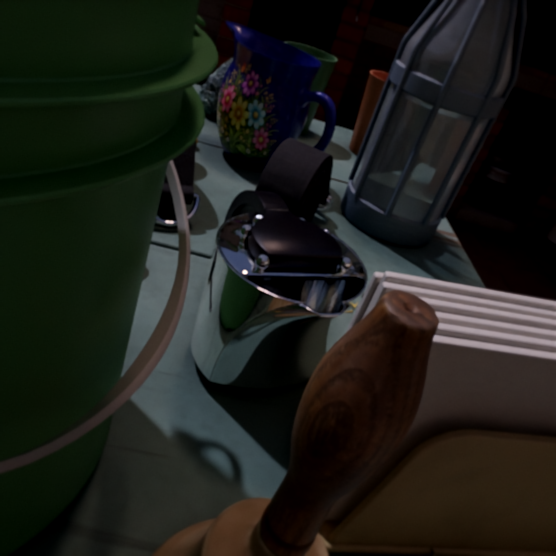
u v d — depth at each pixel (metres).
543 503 0.219
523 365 0.179
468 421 0.195
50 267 0.116
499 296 0.203
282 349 0.256
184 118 0.147
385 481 0.200
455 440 0.185
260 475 0.244
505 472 0.201
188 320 0.320
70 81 0.093
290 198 0.384
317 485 0.122
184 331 0.311
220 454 0.247
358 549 0.222
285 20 2.166
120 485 0.221
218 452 0.248
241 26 0.546
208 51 0.145
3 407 0.133
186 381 0.279
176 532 0.211
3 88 0.082
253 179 0.530
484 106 0.419
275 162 0.390
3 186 0.092
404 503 0.207
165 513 0.216
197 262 0.376
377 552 0.225
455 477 0.199
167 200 0.399
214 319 0.256
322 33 2.189
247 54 0.484
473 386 0.183
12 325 0.118
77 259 0.122
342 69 2.263
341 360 0.109
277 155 0.392
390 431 0.107
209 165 0.528
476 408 0.191
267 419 0.273
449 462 0.193
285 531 0.138
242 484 0.237
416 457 0.189
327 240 0.268
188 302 0.335
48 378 0.140
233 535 0.158
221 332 0.254
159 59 0.114
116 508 0.212
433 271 0.470
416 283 0.194
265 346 0.252
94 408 0.149
